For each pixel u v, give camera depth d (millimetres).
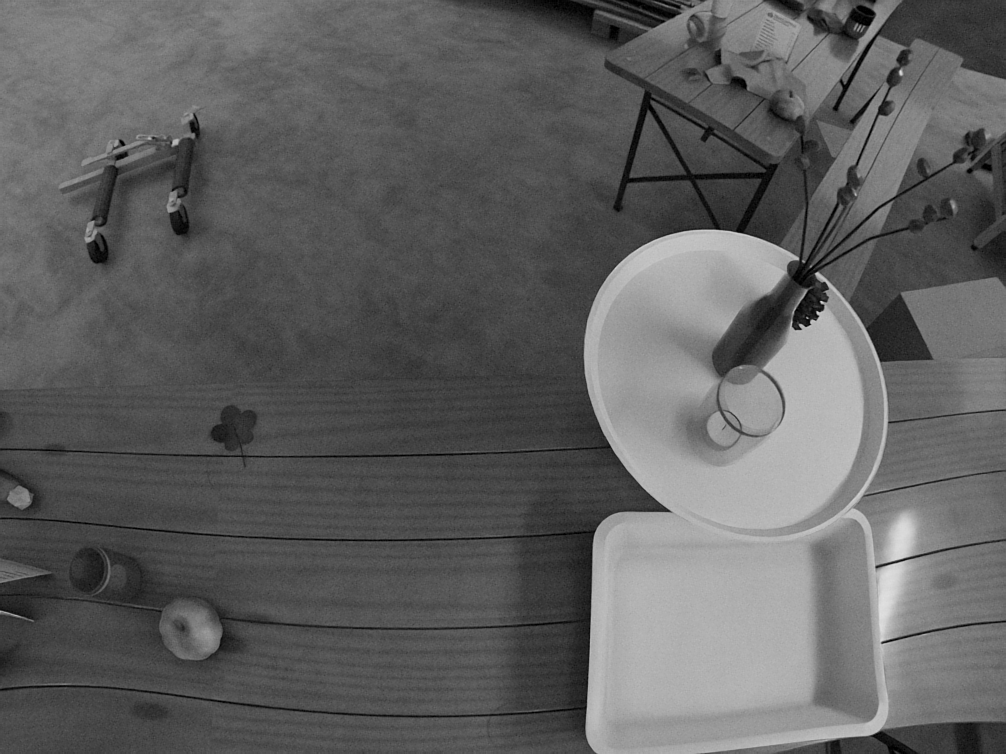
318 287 1834
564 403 833
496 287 1850
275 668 644
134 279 1844
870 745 1198
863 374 597
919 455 801
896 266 1995
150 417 798
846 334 622
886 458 799
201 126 2245
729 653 664
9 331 1729
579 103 2319
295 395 826
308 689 635
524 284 1859
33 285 1831
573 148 2174
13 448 757
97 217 1864
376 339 1751
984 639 660
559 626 689
